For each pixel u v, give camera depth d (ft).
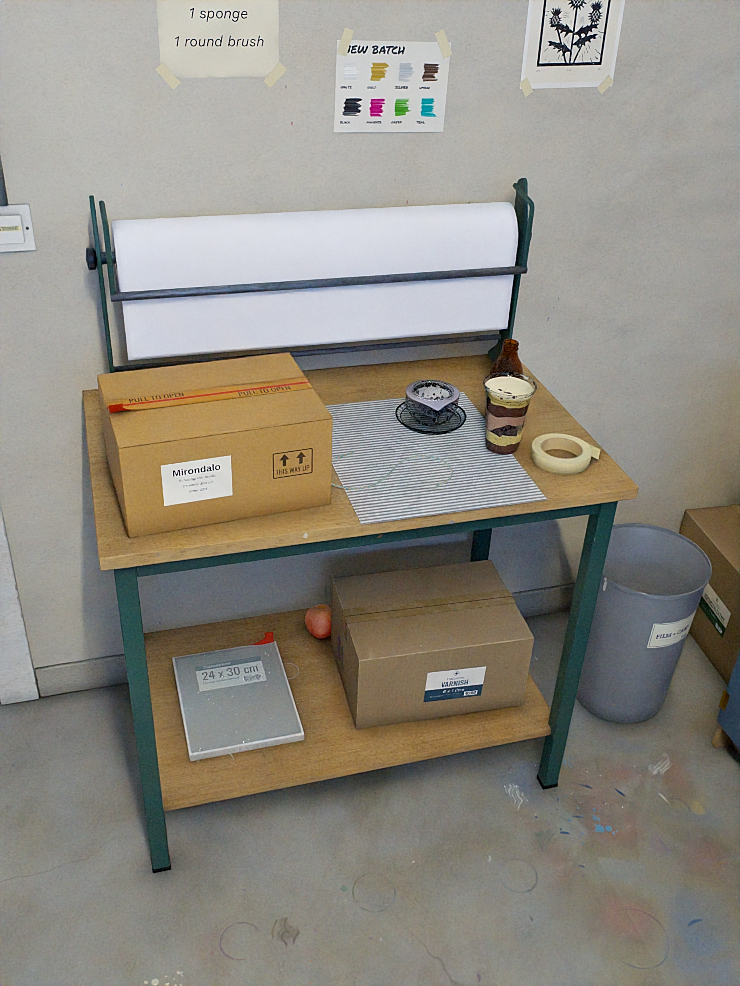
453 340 6.808
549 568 8.696
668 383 7.935
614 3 6.150
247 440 5.059
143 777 6.021
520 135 6.451
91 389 6.572
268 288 5.880
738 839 6.953
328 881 6.536
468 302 6.383
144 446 4.870
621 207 6.948
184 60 5.637
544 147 6.543
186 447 4.956
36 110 5.567
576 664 6.589
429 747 6.784
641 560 7.924
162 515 5.122
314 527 5.277
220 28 5.600
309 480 5.330
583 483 5.762
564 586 8.822
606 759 7.524
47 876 6.482
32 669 7.628
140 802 7.011
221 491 5.169
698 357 7.876
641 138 6.704
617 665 7.507
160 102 5.727
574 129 6.533
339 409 6.393
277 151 6.067
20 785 7.093
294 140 6.060
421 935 6.237
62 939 6.115
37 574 7.240
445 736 6.874
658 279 7.365
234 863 6.622
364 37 5.848
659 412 8.074
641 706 7.733
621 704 7.718
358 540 5.507
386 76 6.000
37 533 7.053
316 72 5.880
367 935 6.222
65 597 7.420
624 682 7.576
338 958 6.085
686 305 7.566
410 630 6.804
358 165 6.257
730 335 7.846
